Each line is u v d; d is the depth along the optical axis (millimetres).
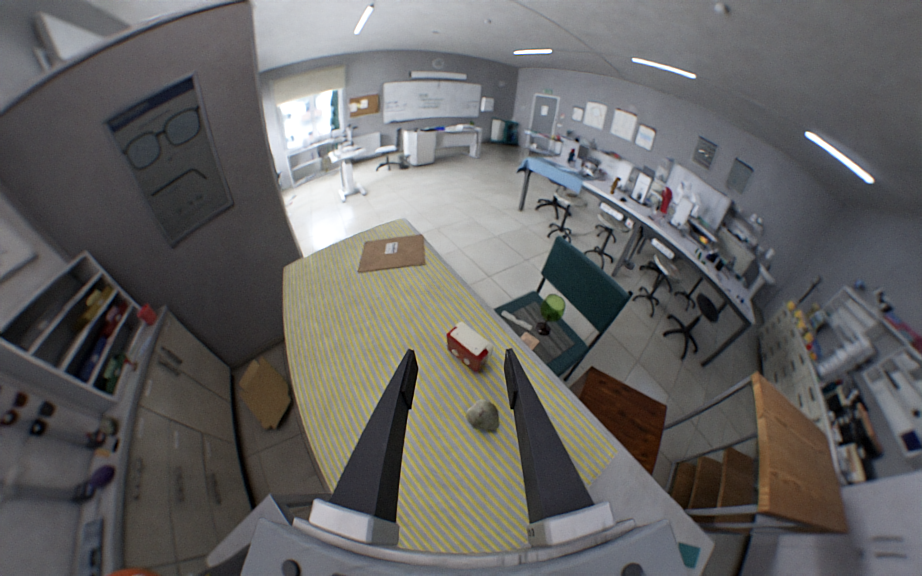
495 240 2353
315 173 3804
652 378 1388
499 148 5962
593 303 899
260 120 448
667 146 3076
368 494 53
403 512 329
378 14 1096
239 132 403
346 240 960
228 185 512
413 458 430
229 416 686
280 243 948
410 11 1188
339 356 581
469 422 472
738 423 947
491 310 756
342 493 50
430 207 2767
